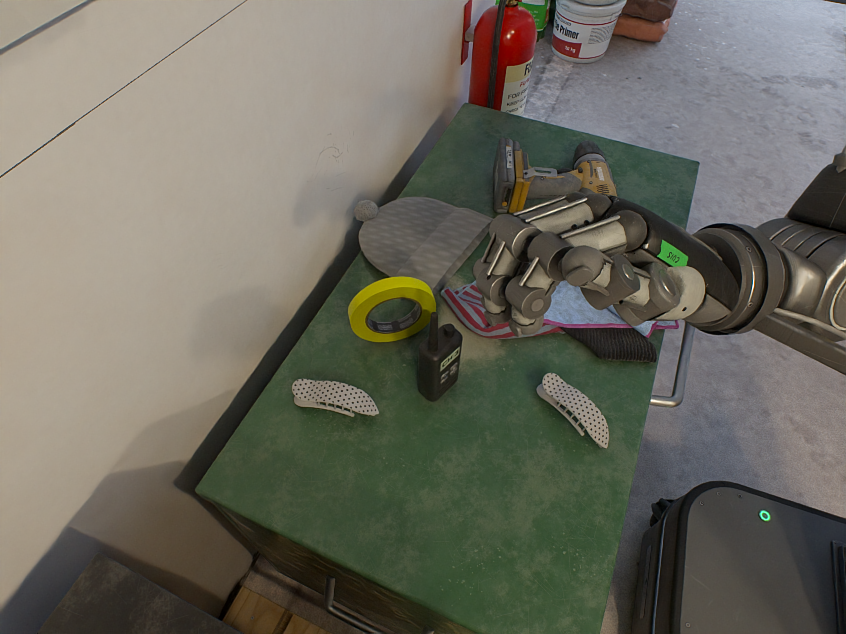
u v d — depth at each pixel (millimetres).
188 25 532
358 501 675
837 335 324
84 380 561
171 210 595
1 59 388
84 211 494
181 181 595
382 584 620
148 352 638
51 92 430
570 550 641
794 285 300
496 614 601
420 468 700
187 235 633
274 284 856
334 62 801
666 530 1045
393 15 924
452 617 600
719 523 994
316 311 1037
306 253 921
